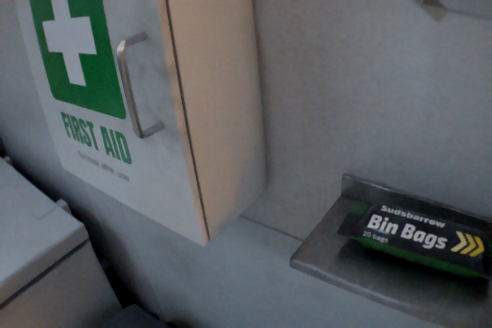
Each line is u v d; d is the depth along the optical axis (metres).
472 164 0.350
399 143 0.400
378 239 0.359
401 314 0.517
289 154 0.513
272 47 0.444
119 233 1.073
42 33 0.485
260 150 0.524
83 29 0.409
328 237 0.414
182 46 0.356
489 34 0.276
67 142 0.604
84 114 0.510
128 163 0.492
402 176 0.417
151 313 1.038
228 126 0.451
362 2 0.345
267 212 0.602
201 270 0.843
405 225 0.345
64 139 0.607
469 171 0.356
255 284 0.729
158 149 0.429
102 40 0.395
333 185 0.491
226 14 0.393
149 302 1.250
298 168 0.516
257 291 0.739
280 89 0.469
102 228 1.149
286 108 0.478
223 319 0.918
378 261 0.373
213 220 0.477
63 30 0.441
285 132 0.499
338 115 0.435
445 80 0.330
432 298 0.318
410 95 0.364
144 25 0.341
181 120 0.384
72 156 0.619
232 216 0.511
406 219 0.348
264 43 0.448
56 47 0.474
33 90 1.005
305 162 0.502
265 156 0.544
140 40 0.342
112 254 1.228
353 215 0.405
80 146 0.574
